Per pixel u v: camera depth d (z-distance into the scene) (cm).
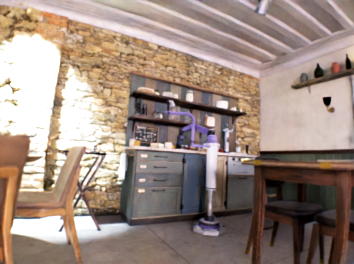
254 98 409.2
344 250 94.6
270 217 152.2
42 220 212.7
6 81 222.2
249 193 305.5
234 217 283.5
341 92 278.1
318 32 270.7
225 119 358.6
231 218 278.0
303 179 120.5
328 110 281.7
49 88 232.2
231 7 246.8
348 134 264.9
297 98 342.6
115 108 276.9
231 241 195.1
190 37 316.1
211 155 233.1
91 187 255.9
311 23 254.2
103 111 267.8
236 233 218.4
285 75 367.8
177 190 249.0
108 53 280.6
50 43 235.7
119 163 274.1
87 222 224.6
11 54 224.6
